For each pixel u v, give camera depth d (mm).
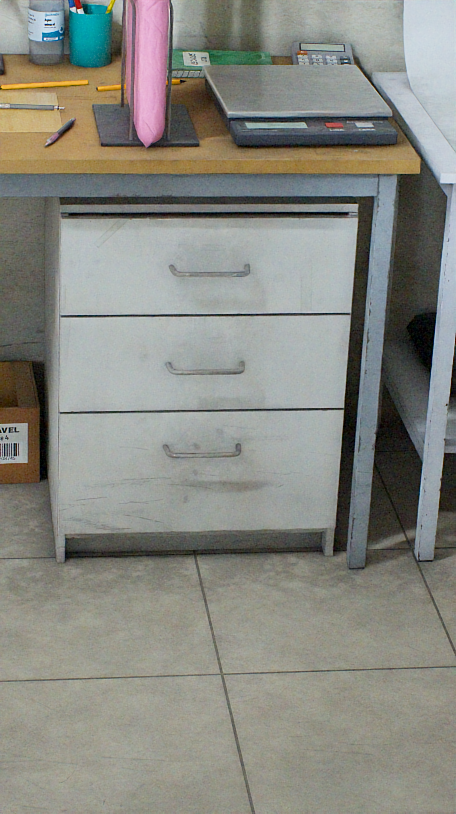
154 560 3656
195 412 3523
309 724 3204
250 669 3342
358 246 4042
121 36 3801
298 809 3002
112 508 3582
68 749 3115
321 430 3568
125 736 3153
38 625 3438
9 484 3899
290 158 3281
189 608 3510
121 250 3378
